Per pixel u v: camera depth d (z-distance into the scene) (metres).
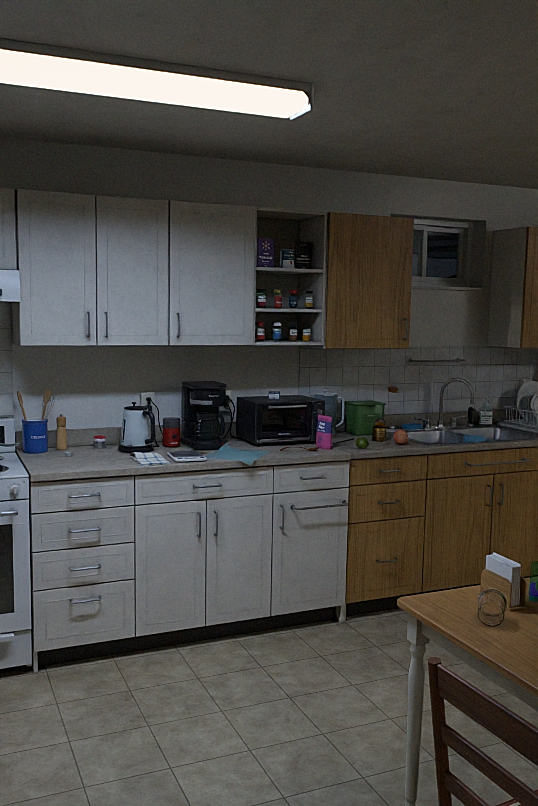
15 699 3.248
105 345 3.714
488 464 4.275
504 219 4.947
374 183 4.550
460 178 4.664
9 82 2.475
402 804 2.602
